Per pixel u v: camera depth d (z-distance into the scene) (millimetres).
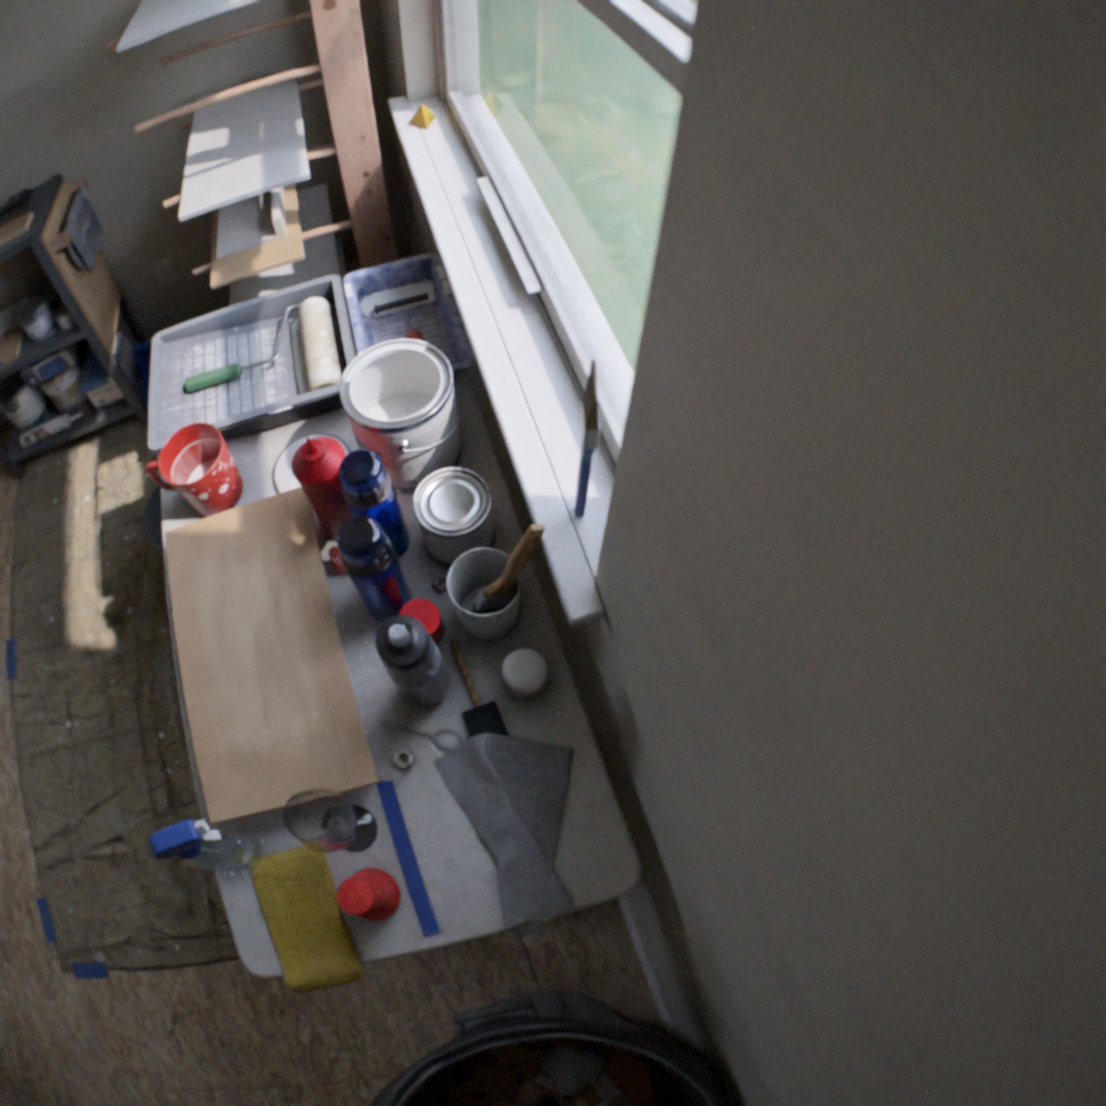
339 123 1207
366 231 1498
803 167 239
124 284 1918
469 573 1044
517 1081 1112
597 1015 1129
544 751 993
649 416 514
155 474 1075
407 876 908
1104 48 89
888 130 184
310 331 1229
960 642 235
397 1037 1385
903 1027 315
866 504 279
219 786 889
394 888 888
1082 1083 151
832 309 259
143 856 1528
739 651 468
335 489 991
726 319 351
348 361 1199
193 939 1446
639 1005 1445
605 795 970
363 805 951
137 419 2115
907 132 176
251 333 1291
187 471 1126
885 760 308
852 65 184
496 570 1050
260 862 896
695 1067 831
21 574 1855
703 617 521
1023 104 126
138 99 1368
